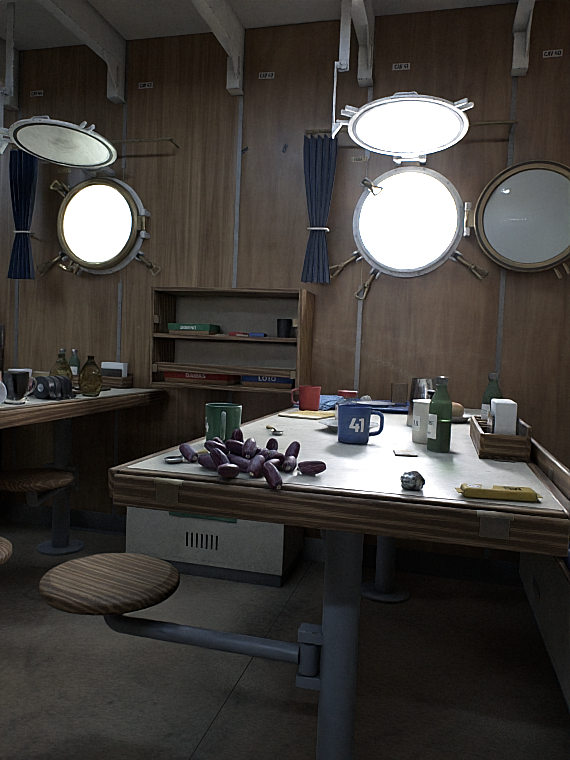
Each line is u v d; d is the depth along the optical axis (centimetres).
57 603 122.1
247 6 260.7
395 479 103.9
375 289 268.2
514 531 85.7
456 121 222.5
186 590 238.4
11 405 195.4
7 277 300.2
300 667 123.6
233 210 283.3
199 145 286.3
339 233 271.3
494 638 208.4
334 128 229.3
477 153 255.3
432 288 262.1
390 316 267.0
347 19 229.0
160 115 290.7
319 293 274.6
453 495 93.6
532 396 253.6
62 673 175.0
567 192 238.9
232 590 240.3
